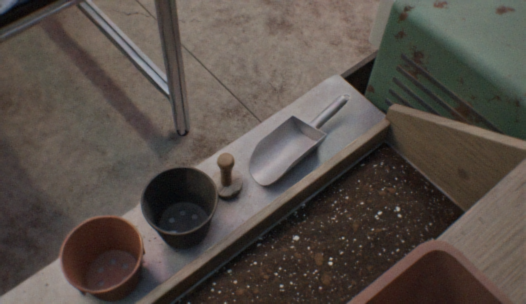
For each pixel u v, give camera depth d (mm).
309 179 1047
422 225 970
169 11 1685
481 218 503
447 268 212
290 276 942
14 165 2112
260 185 1105
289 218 1063
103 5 2576
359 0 2659
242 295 911
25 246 1944
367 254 934
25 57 2394
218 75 2382
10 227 1979
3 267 1901
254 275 949
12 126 2205
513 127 977
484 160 973
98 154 2152
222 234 1046
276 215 1034
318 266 940
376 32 1192
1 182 2072
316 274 927
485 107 1003
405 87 1138
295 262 951
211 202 1017
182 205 1070
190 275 944
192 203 1073
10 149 2149
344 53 2476
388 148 1129
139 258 906
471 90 1007
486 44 987
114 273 994
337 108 1165
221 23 2544
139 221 1054
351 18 2593
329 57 2461
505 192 518
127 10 2565
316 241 990
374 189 1060
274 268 955
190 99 2309
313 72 2411
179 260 1016
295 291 912
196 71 2389
